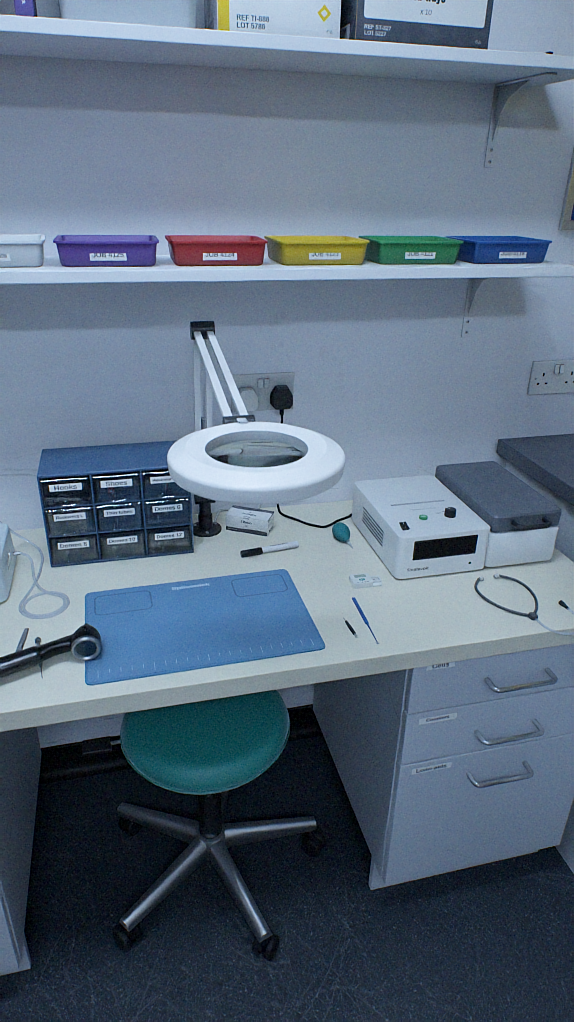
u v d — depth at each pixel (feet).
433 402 5.345
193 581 4.349
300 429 2.990
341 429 5.252
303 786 5.984
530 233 4.928
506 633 3.931
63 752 5.938
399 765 4.297
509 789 4.664
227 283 4.562
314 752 6.342
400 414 5.320
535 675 4.214
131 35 3.246
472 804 4.637
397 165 4.496
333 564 4.598
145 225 4.284
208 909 4.961
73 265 3.693
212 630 3.882
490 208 4.775
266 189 4.364
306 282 4.688
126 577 4.397
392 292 4.870
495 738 4.388
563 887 5.172
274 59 3.697
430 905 5.022
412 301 4.936
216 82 4.038
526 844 5.011
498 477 4.973
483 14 3.636
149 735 4.302
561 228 4.929
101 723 5.941
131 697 3.425
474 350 5.232
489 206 4.767
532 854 5.421
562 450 5.368
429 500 4.783
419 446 5.491
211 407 4.479
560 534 5.046
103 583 4.327
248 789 5.943
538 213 4.877
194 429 4.959
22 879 4.567
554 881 5.215
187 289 4.516
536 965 4.651
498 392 5.449
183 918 4.897
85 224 4.199
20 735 4.968
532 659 4.143
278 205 4.425
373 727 4.707
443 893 5.109
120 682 3.485
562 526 5.014
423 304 4.967
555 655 4.178
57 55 3.721
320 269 3.888
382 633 3.907
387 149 4.437
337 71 4.056
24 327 4.374
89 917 4.890
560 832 5.051
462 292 5.000
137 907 4.618
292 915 4.933
